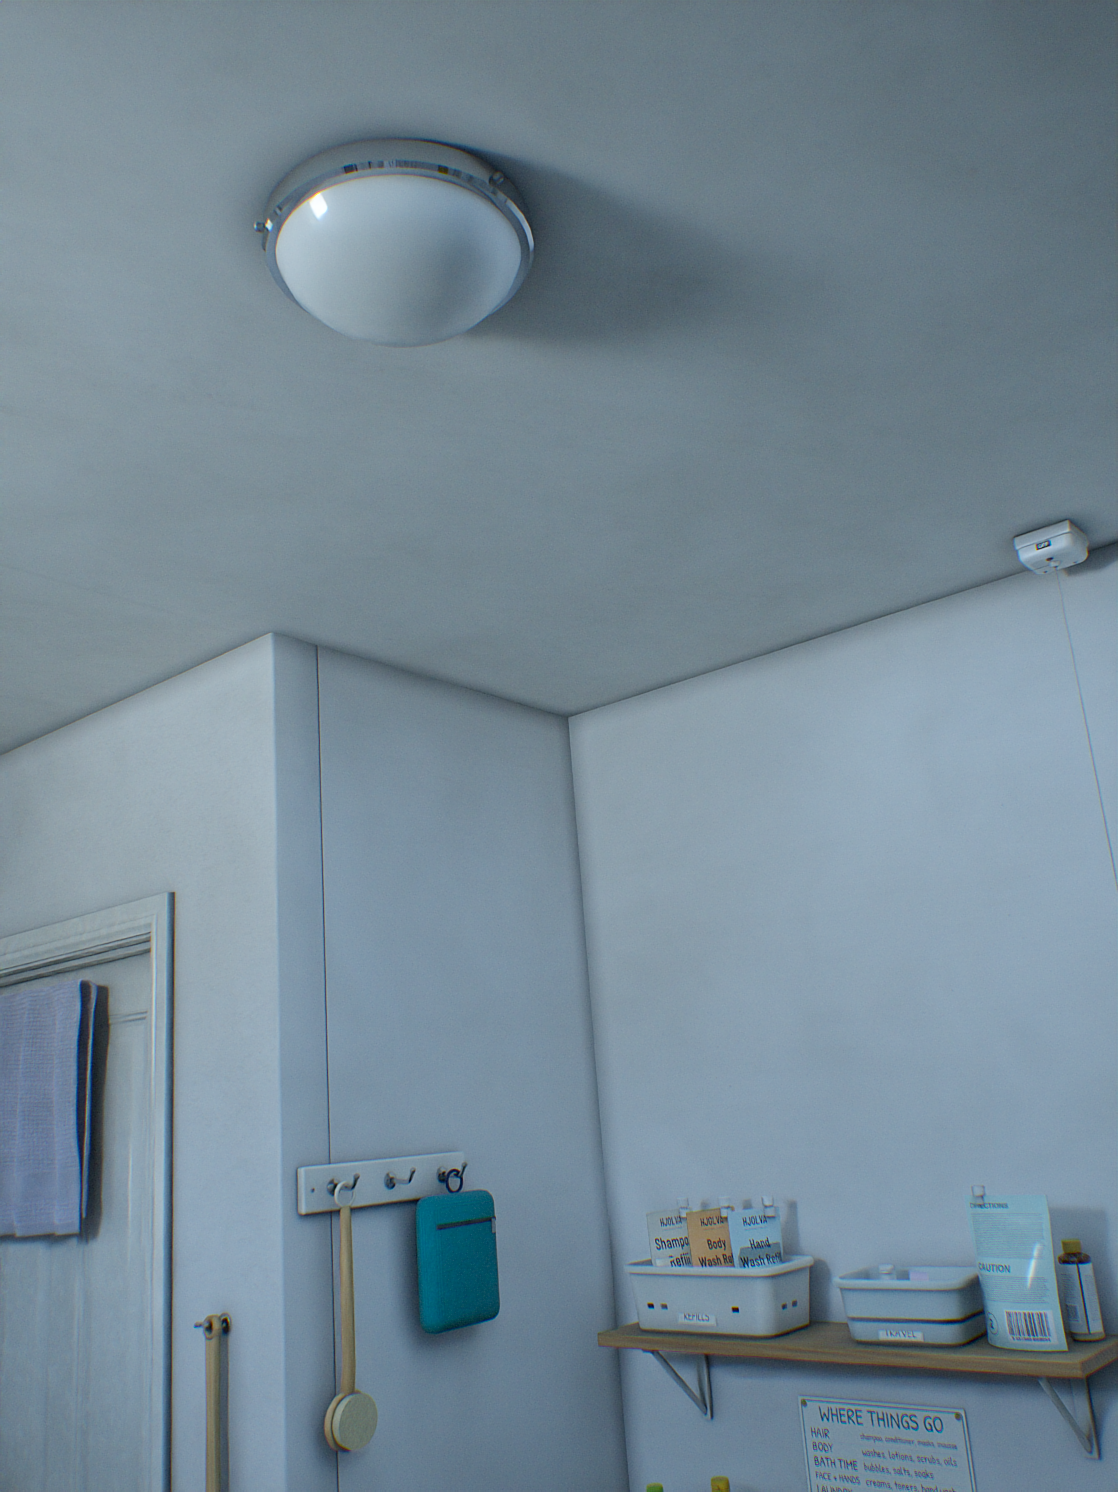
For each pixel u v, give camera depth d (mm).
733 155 1174
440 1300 2059
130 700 2463
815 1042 2296
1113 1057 1970
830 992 2293
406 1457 2022
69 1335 2366
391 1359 2044
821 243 1305
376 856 2269
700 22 1027
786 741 2435
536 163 1166
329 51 1028
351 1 984
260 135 1109
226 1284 2003
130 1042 2397
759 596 2207
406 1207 2139
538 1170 2402
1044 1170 2009
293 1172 1983
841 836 2329
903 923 2225
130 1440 2207
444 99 1085
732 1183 2358
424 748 2428
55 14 976
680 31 1034
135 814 2387
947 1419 2040
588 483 1766
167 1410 2036
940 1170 2114
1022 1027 2066
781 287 1371
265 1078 2023
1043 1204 1865
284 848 2115
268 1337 1921
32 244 1221
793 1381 2220
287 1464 1859
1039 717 2130
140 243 1231
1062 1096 2009
